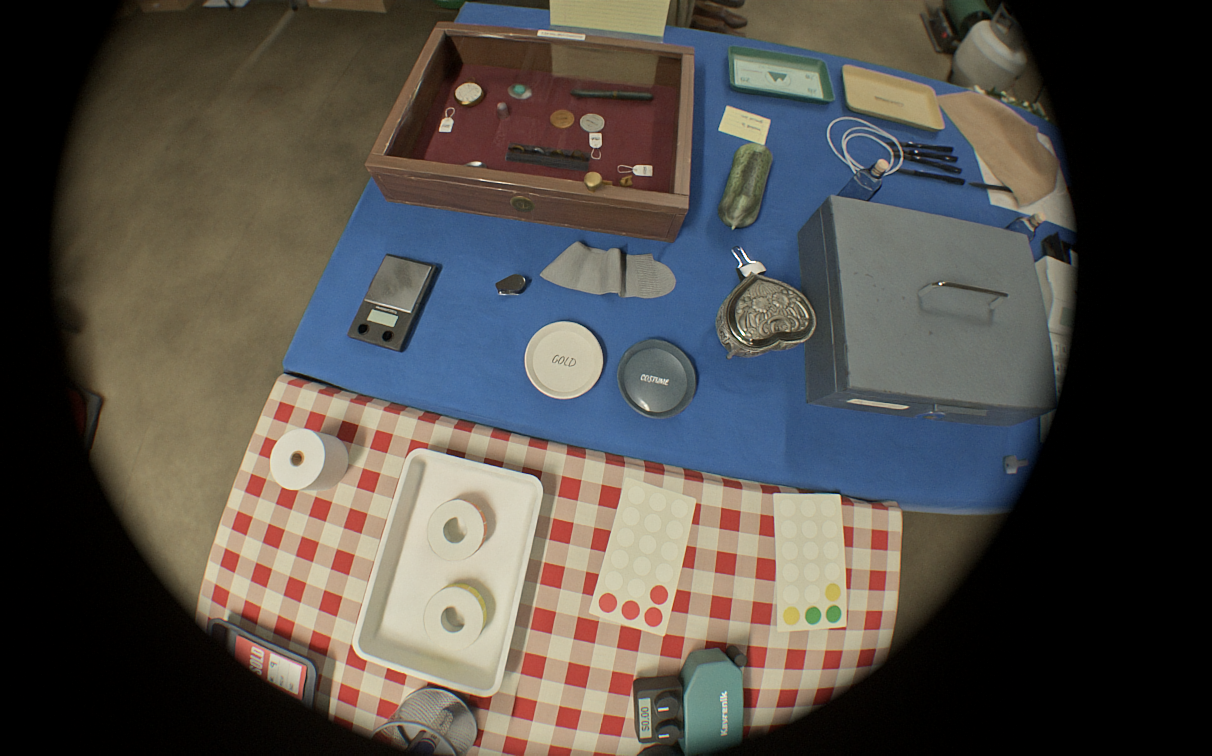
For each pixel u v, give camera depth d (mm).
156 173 1638
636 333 552
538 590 426
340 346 546
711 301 571
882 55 1930
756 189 588
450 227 626
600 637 405
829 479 469
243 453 1159
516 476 446
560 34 689
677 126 602
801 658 386
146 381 1246
